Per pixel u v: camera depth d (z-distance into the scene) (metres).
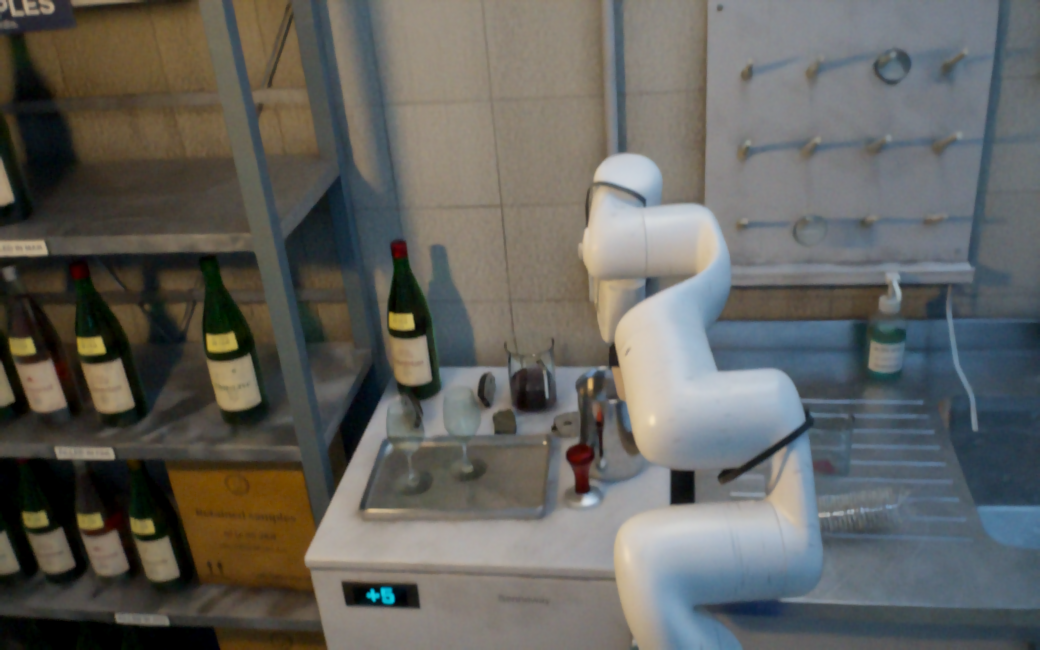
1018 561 1.403
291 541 1.977
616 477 1.674
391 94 1.843
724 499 1.574
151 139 1.958
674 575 0.846
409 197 1.936
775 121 1.742
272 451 1.777
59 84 1.931
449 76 1.810
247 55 1.848
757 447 0.863
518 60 1.778
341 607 1.628
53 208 1.752
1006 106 1.694
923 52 1.652
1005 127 1.711
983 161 1.744
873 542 1.463
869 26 1.646
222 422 1.859
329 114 1.821
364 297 2.006
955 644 1.424
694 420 0.856
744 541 0.851
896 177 1.758
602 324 1.256
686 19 1.704
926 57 1.655
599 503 1.634
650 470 1.700
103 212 1.712
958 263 1.808
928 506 1.520
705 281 0.982
